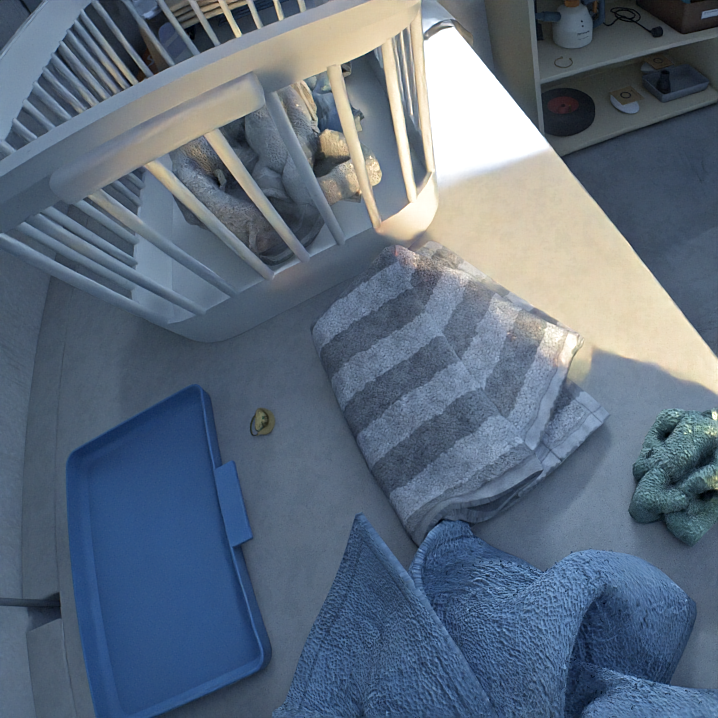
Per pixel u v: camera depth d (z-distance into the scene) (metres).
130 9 0.405
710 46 1.888
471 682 0.187
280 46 0.190
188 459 0.278
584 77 2.010
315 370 0.331
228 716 0.190
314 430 0.304
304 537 0.262
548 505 0.287
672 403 0.330
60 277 0.204
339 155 0.377
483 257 0.398
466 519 0.255
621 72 2.044
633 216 1.634
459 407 0.288
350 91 0.533
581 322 0.366
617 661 0.222
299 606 0.236
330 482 0.284
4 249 0.167
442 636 0.197
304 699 0.200
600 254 0.404
